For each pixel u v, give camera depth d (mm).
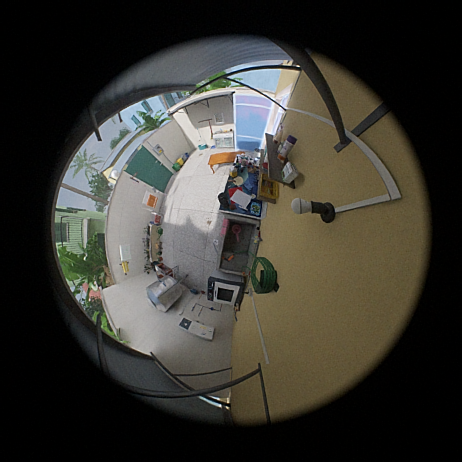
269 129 774
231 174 1110
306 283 181
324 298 65
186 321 541
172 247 1971
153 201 1257
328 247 132
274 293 377
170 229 1988
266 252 765
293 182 372
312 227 239
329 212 125
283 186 541
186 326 427
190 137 1242
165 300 664
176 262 1956
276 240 608
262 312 366
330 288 64
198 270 1952
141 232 1225
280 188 615
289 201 464
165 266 1908
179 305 1001
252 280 678
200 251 1969
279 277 409
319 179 154
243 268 1223
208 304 1526
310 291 138
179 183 2037
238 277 1316
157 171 1154
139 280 702
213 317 1061
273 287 415
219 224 1989
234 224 1507
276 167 375
